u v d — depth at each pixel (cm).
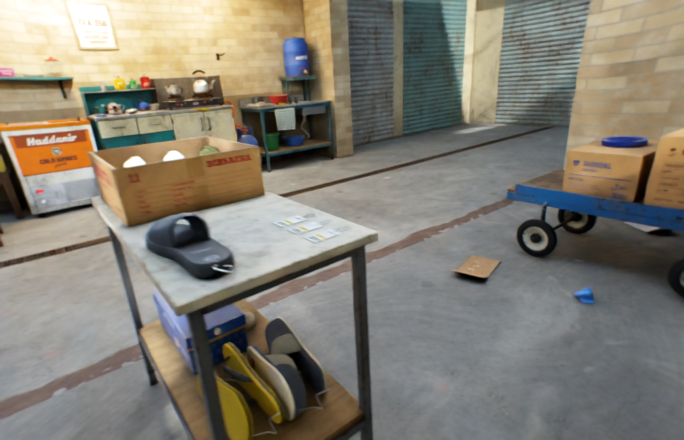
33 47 400.7
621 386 143.0
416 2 678.0
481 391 144.0
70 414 147.7
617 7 284.9
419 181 425.2
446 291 209.8
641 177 194.3
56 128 376.2
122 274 141.5
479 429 129.1
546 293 202.0
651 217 185.9
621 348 161.0
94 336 193.2
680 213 178.2
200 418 107.5
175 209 108.6
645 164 193.2
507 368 154.0
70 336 194.7
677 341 164.4
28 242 324.7
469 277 222.3
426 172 460.9
